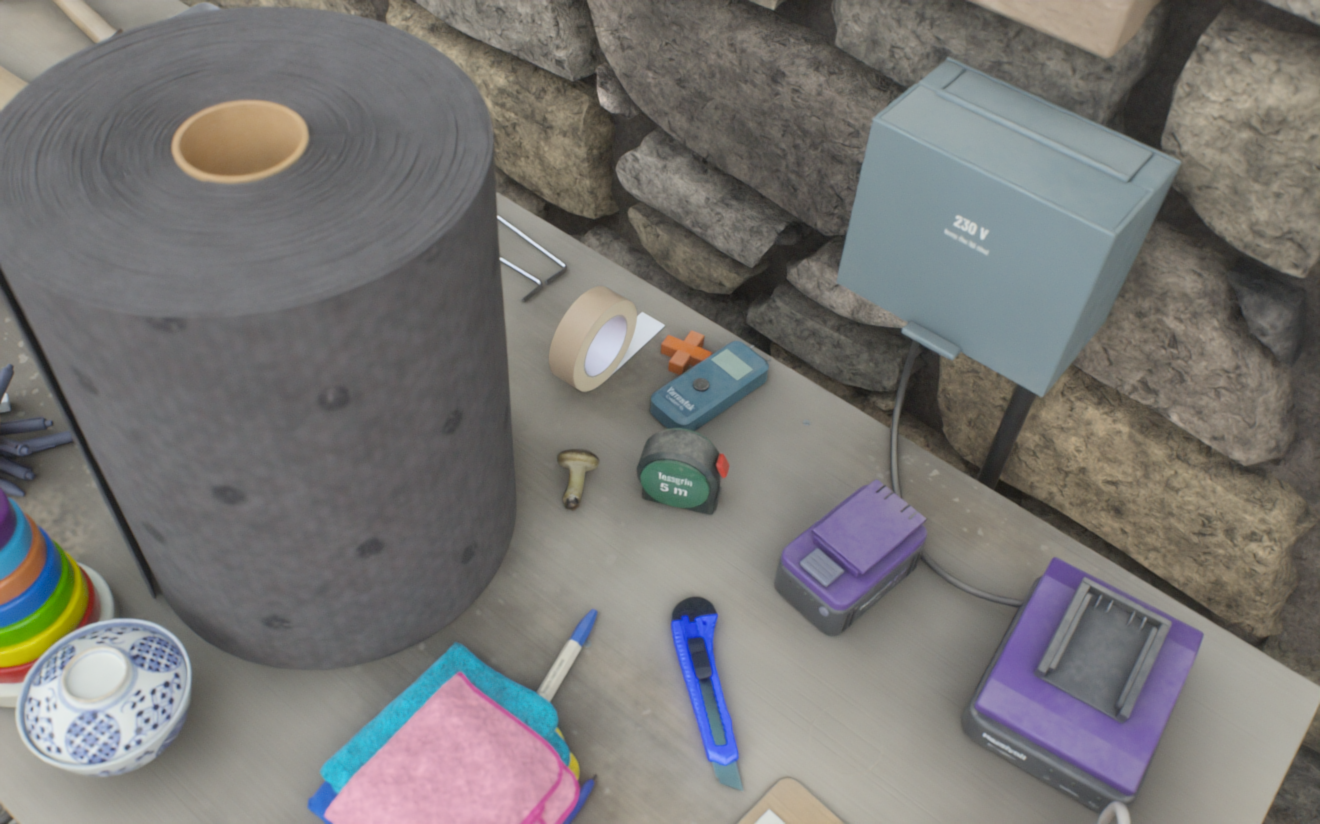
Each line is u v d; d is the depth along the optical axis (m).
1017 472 1.195
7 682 0.900
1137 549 1.142
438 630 0.975
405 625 0.939
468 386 0.817
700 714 0.929
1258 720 0.959
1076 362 1.058
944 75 0.939
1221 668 0.988
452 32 1.421
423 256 0.695
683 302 1.400
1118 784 0.874
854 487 1.094
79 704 0.833
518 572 1.018
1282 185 0.858
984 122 0.901
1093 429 1.100
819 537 0.981
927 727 0.942
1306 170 0.844
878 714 0.947
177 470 0.758
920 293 0.970
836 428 1.140
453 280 0.736
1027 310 0.909
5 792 0.874
